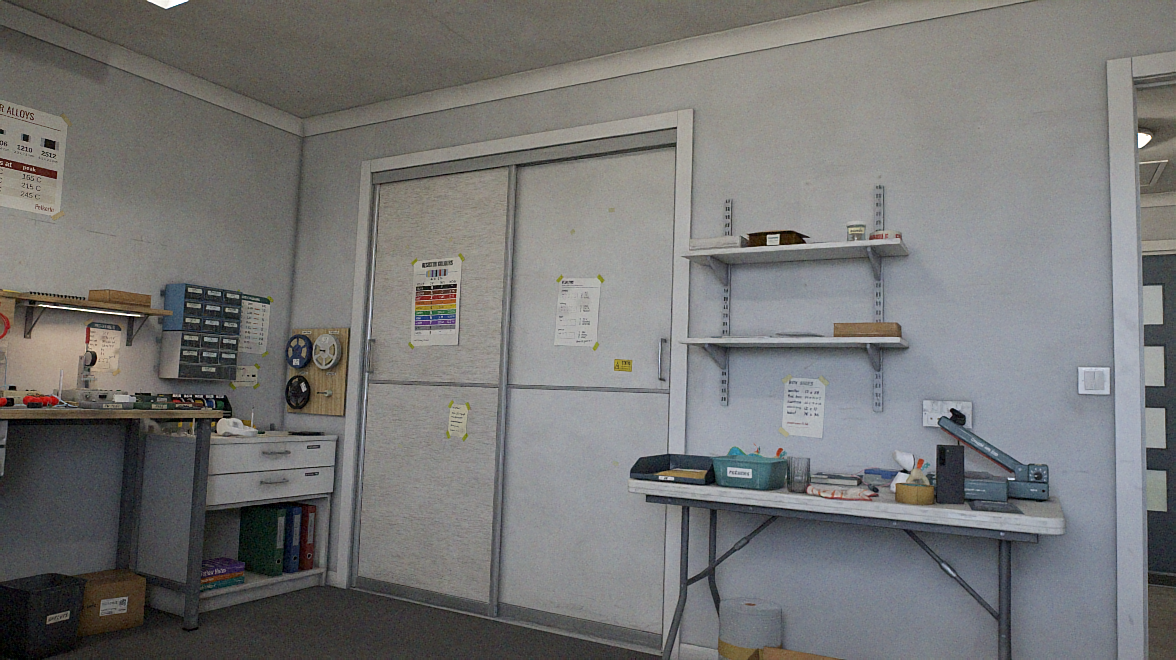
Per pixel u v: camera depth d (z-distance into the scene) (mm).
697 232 3131
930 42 2753
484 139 3713
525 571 3456
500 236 3643
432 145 3873
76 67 3306
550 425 3460
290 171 4282
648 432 3224
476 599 3526
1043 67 2568
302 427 4150
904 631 2624
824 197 2892
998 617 2197
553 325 3499
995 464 2536
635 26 3068
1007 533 1982
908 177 2751
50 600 2733
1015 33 2619
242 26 3181
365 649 2990
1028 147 2570
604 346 3362
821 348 2848
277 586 3715
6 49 3072
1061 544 2424
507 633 3263
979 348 2590
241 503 3518
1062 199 2508
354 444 3935
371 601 3669
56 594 2752
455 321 3724
